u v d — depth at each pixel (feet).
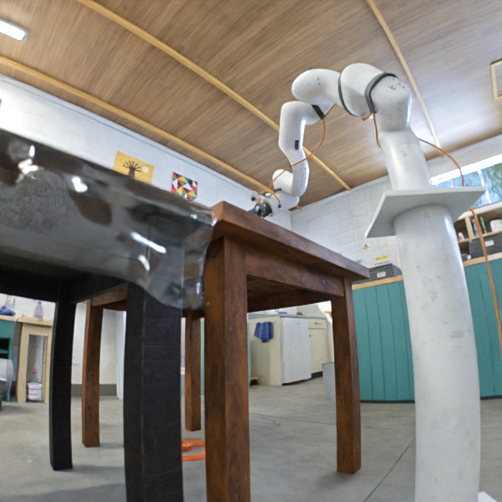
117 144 9.913
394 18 5.953
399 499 1.990
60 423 2.716
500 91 7.571
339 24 6.370
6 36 5.560
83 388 3.738
